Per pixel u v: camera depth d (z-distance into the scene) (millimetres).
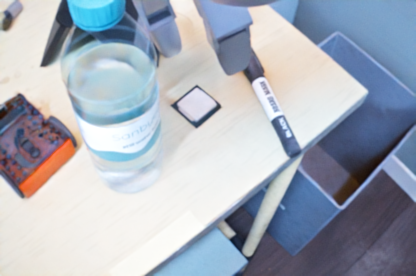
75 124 441
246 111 461
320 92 480
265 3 174
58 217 391
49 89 460
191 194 412
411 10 1003
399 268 1247
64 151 402
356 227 1309
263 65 493
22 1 525
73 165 418
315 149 1431
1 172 366
